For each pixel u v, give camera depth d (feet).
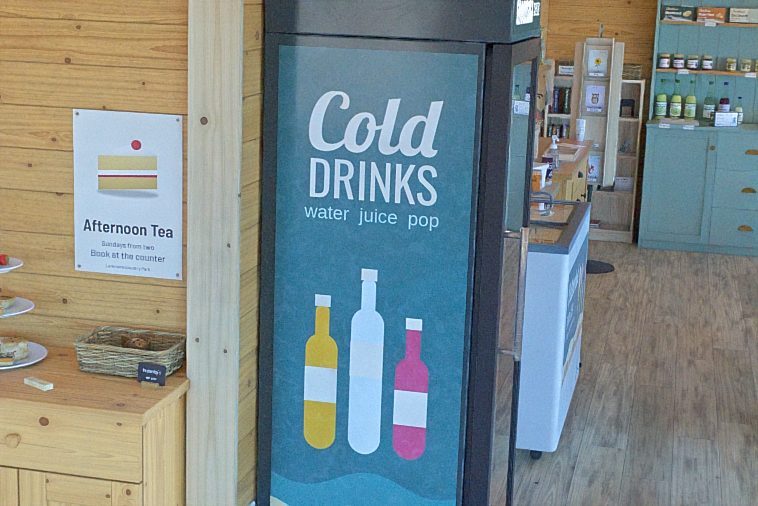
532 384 16.271
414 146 10.314
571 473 16.239
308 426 11.004
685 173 30.039
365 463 10.946
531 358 16.209
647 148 30.107
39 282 11.053
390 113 10.308
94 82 10.577
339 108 10.399
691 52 30.822
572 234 16.656
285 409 11.024
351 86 10.340
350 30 10.258
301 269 10.743
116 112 10.573
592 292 25.987
